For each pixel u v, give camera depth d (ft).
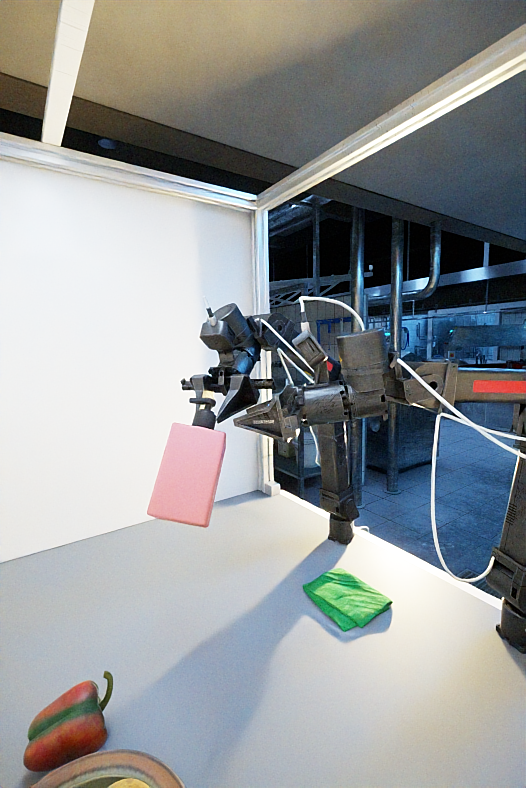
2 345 2.749
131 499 3.404
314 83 4.601
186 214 3.447
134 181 3.044
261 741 1.526
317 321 12.179
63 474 3.063
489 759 1.440
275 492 4.028
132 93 4.699
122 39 3.877
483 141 6.037
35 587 2.561
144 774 1.134
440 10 3.631
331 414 1.596
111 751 1.180
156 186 3.147
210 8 3.548
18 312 2.786
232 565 2.762
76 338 3.024
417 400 1.553
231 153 6.152
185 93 4.723
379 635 2.065
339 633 2.086
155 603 2.370
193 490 1.568
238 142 5.886
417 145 6.109
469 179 7.443
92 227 3.014
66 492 3.089
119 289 3.176
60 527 3.088
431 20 3.741
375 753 1.471
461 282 29.159
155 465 3.503
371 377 1.517
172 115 5.162
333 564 2.743
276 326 2.259
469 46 4.084
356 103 5.003
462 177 7.344
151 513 1.518
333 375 2.730
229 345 1.952
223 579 2.598
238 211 3.748
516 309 26.172
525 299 26.957
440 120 5.435
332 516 3.093
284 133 5.668
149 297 3.325
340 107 5.079
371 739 1.524
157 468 3.517
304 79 4.527
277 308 14.293
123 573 2.697
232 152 6.121
